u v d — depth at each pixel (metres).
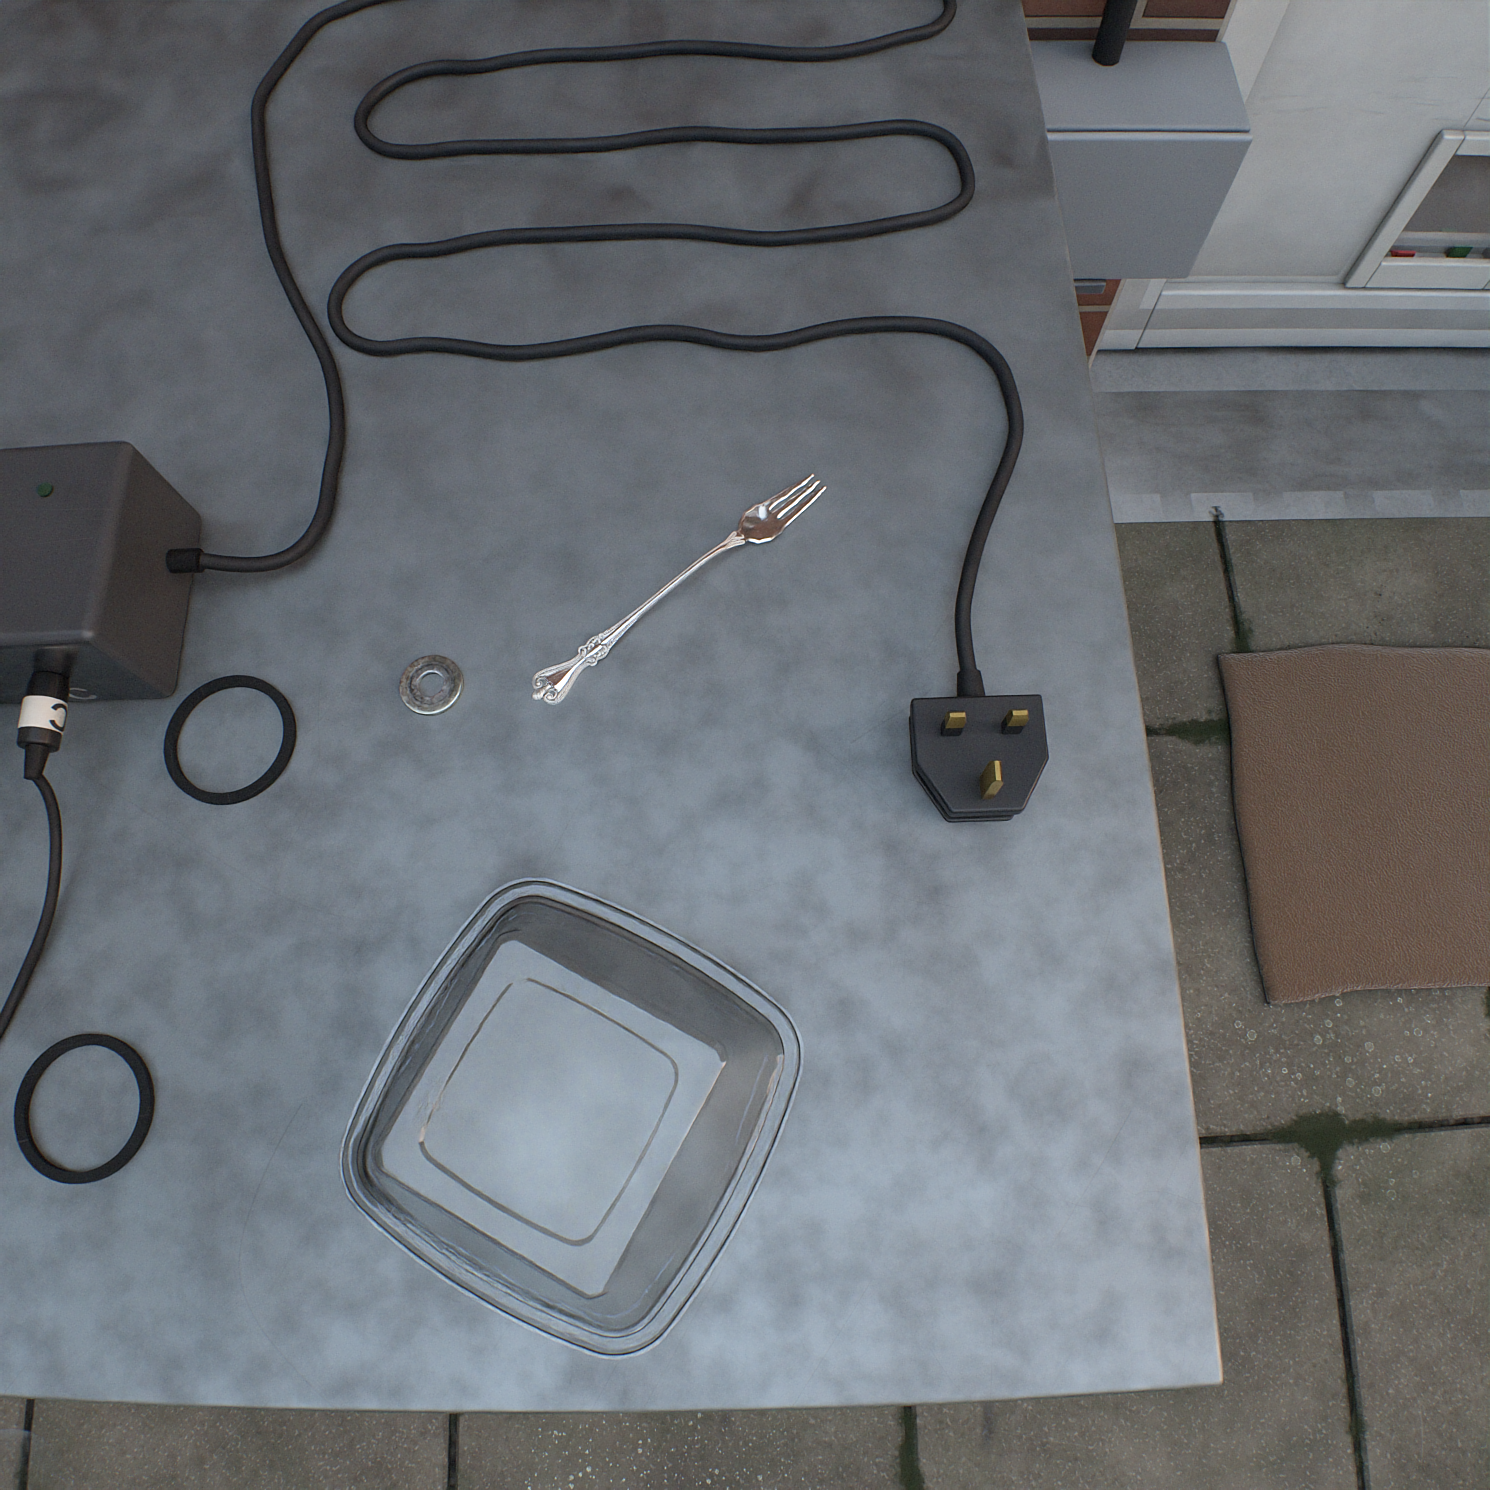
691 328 0.483
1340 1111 1.120
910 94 0.535
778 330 0.489
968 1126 0.379
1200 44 0.729
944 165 0.519
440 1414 1.048
